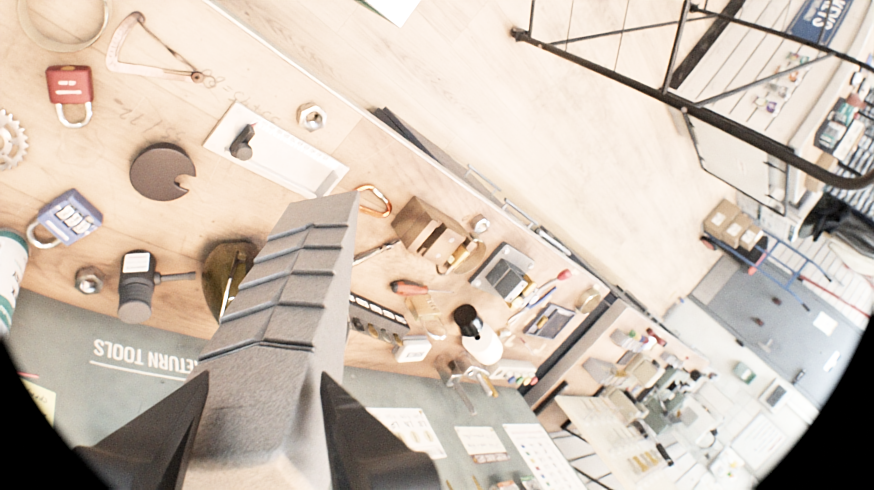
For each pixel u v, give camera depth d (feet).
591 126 7.221
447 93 5.406
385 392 2.512
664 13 6.762
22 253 1.221
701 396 8.236
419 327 2.649
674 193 10.279
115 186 1.375
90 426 1.138
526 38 5.074
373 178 1.905
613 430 4.308
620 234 9.814
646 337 4.523
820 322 12.167
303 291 0.711
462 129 5.826
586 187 8.073
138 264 1.447
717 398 8.017
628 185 8.862
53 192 1.273
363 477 0.332
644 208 9.797
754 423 12.012
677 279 13.909
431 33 4.883
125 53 1.211
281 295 0.716
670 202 10.414
